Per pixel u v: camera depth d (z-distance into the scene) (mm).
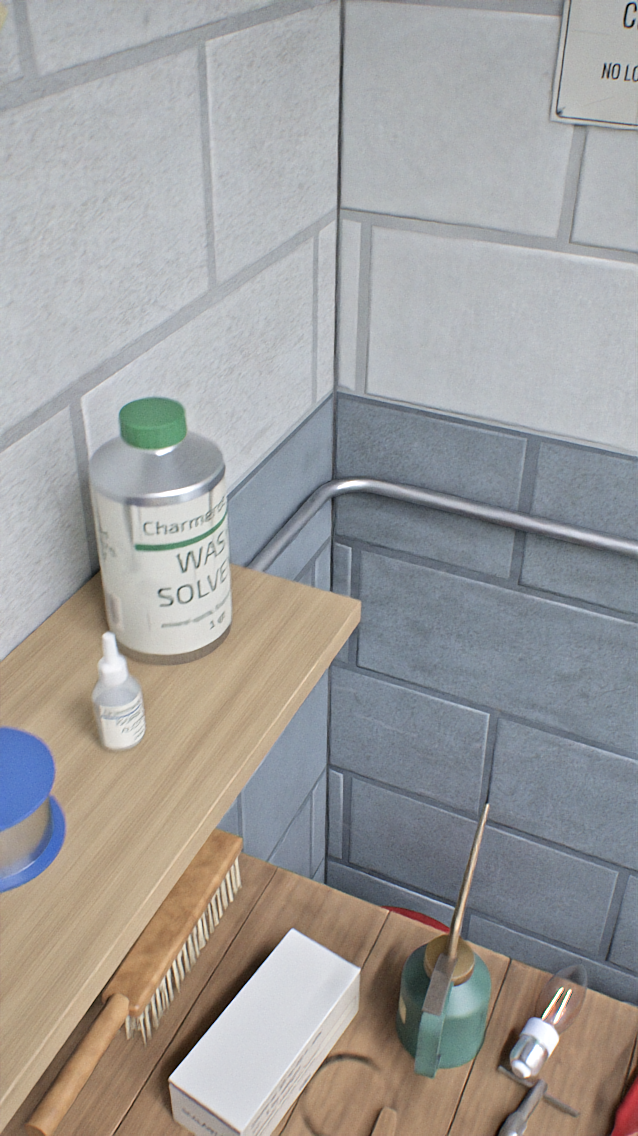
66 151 678
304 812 1504
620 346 1032
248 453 1036
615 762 1311
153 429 661
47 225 679
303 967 878
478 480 1183
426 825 1525
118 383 798
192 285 861
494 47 938
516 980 937
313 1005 850
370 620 1362
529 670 1293
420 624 1329
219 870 950
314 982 866
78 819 631
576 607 1217
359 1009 913
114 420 806
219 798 646
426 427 1175
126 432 667
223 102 831
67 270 709
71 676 734
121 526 679
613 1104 848
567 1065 874
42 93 646
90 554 826
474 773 1427
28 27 621
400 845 1573
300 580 1258
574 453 1115
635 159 937
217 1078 801
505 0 917
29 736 617
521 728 1347
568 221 992
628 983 1518
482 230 1032
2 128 621
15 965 552
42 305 694
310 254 1049
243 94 856
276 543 1117
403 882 1616
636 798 1327
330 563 1350
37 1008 533
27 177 650
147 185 768
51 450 745
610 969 1519
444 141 1000
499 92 956
